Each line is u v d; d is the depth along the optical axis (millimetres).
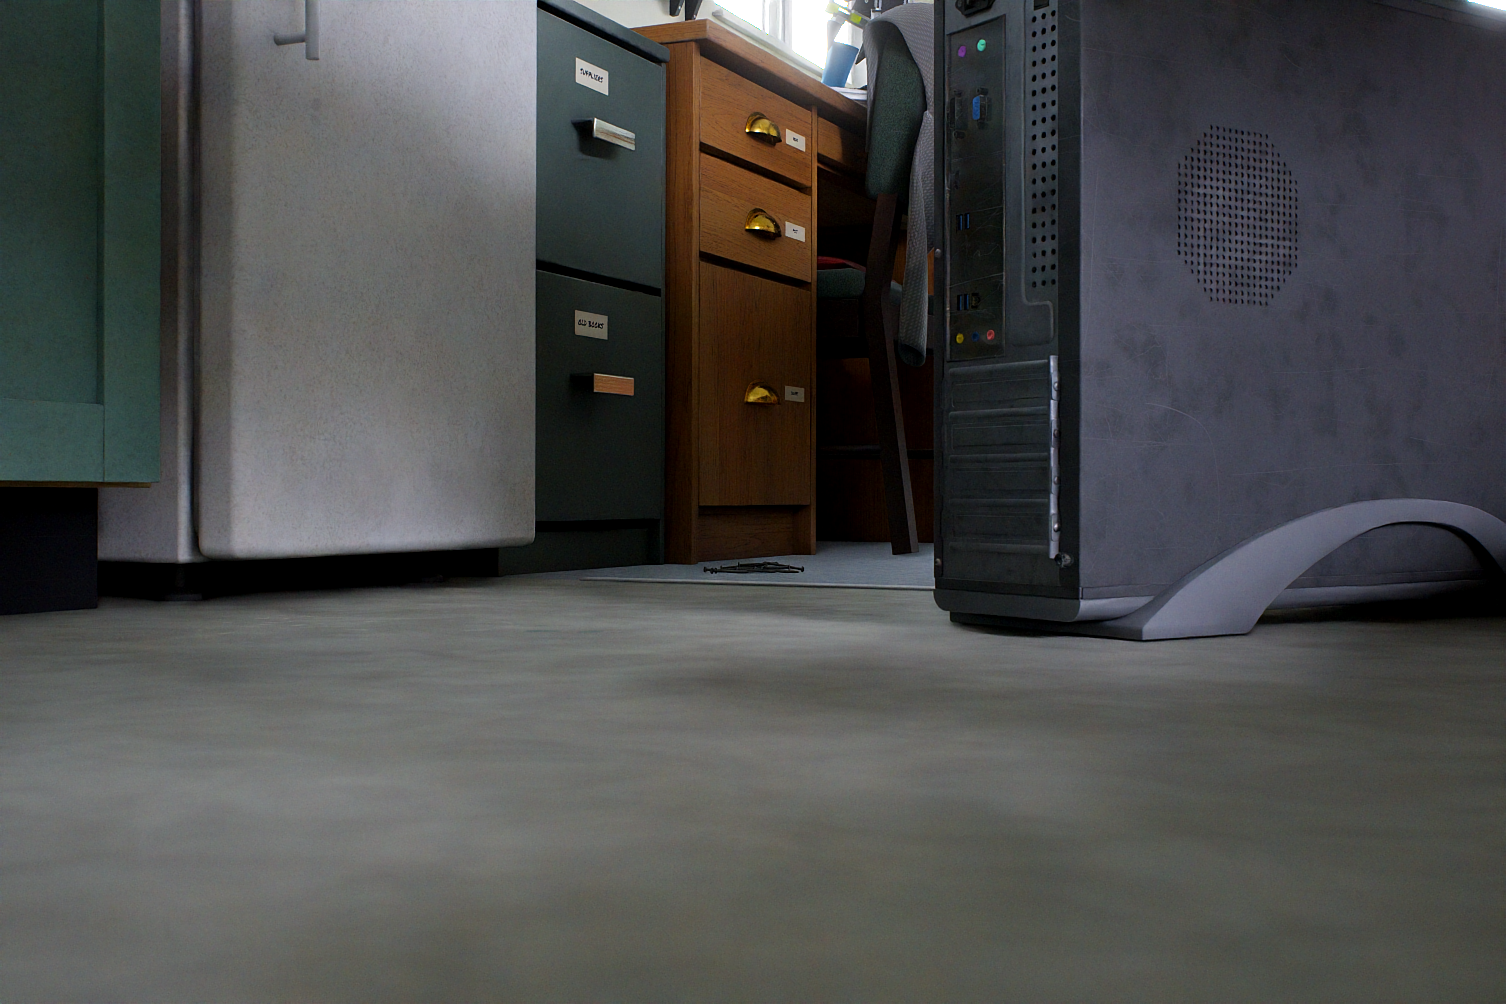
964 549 1230
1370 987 339
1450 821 513
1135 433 1159
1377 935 379
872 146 2743
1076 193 1133
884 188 2738
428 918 391
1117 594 1150
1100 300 1140
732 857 458
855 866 448
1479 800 548
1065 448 1143
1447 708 786
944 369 1249
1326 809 532
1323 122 1263
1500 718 751
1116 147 1147
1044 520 1163
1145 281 1163
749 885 426
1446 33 1343
